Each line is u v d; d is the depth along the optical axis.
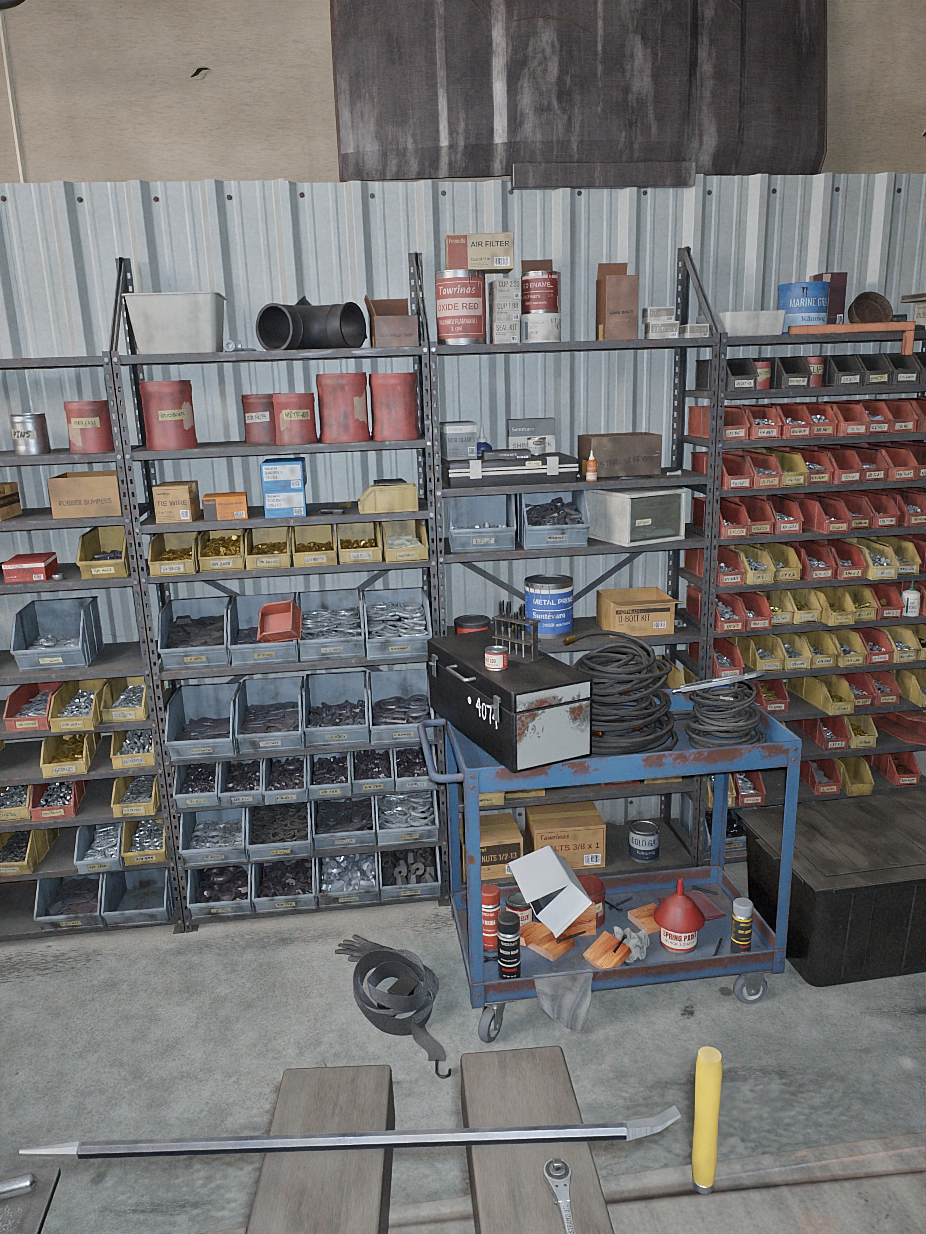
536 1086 1.107
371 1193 0.971
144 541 3.091
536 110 2.837
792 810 2.426
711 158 2.991
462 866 3.192
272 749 2.921
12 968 2.910
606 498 2.936
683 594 3.365
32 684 3.024
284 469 2.725
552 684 2.226
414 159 2.892
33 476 2.967
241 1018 2.647
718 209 3.044
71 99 2.845
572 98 2.835
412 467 3.140
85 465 3.002
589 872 3.223
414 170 2.915
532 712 2.212
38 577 2.740
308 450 2.706
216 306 2.639
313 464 3.081
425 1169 2.122
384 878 3.162
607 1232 0.916
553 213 2.979
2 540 3.031
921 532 3.032
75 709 2.894
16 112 2.838
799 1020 2.561
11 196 2.767
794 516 3.025
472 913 2.383
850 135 3.177
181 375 2.964
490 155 2.895
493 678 2.285
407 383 2.716
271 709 3.063
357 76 2.830
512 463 2.802
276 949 2.962
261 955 2.934
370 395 3.032
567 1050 2.478
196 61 2.859
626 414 3.161
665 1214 1.032
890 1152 1.102
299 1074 1.142
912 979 2.714
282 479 2.732
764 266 3.101
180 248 2.867
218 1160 2.166
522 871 2.775
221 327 2.774
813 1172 1.079
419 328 2.941
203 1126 2.267
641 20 2.809
